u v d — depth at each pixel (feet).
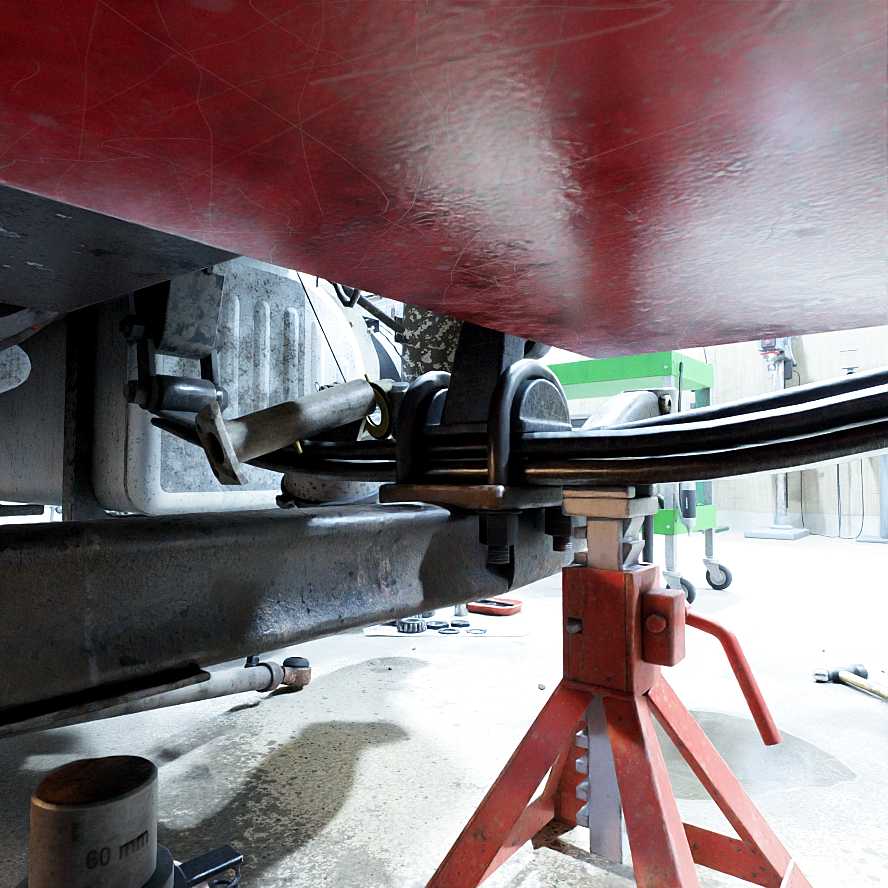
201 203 0.510
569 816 2.640
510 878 2.386
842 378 1.974
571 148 0.423
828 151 0.426
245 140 0.413
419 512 1.959
